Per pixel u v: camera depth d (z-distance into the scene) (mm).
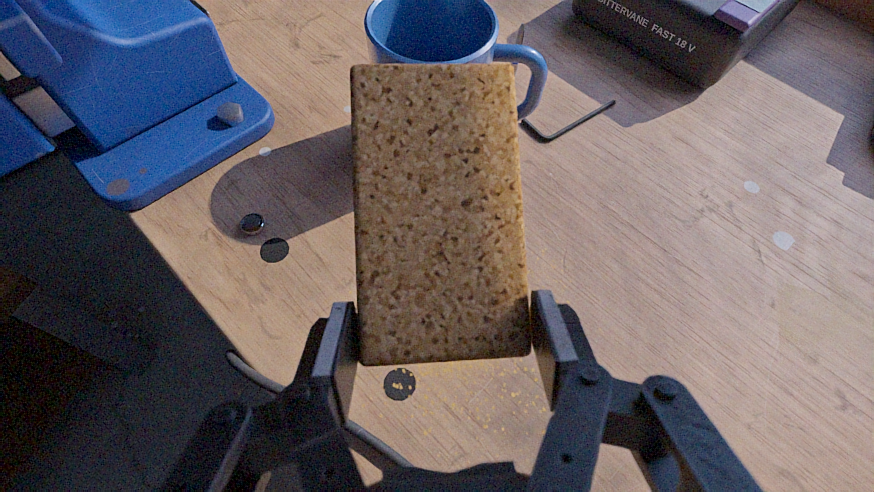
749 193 342
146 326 1165
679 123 375
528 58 283
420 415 252
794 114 387
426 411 253
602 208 328
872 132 380
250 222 301
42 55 226
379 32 292
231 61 385
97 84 281
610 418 123
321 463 102
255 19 414
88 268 1236
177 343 1147
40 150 284
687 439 108
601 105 381
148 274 1236
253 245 300
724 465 102
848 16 465
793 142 370
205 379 1107
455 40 318
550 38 421
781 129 377
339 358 139
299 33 407
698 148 362
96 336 928
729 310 293
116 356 998
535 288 294
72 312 857
